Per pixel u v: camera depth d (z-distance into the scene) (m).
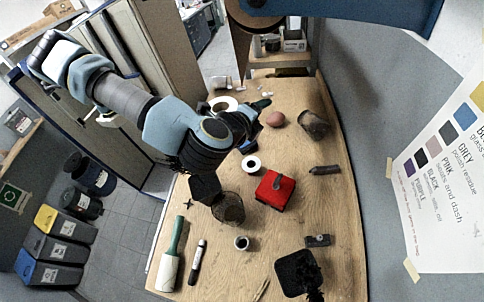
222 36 4.064
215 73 2.821
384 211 0.294
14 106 0.938
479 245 0.087
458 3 0.094
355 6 0.171
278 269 0.319
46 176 1.249
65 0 0.988
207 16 4.142
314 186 0.503
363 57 0.369
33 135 1.126
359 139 0.436
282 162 0.578
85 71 0.187
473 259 0.090
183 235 0.493
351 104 0.481
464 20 0.094
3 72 0.805
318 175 0.521
